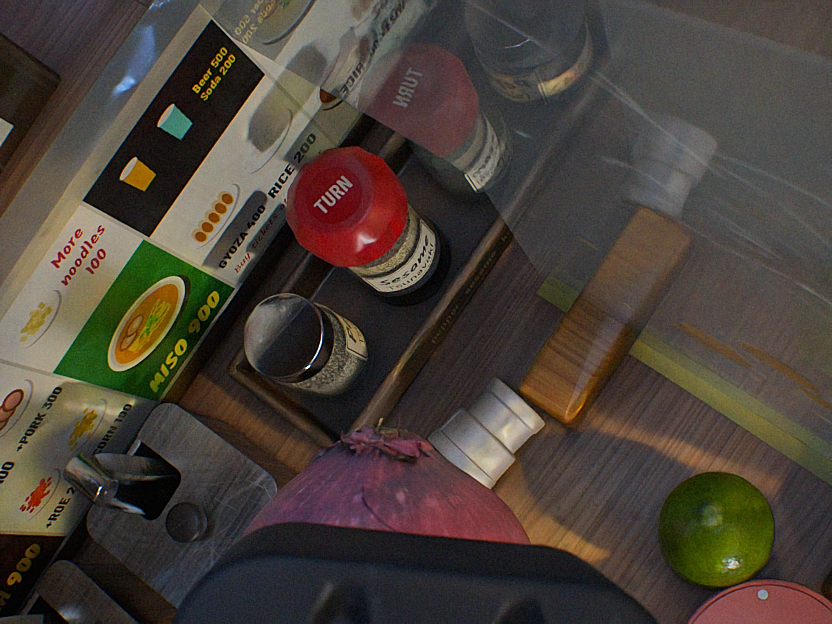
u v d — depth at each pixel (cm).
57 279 44.1
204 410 59.8
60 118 42.2
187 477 52.4
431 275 55.1
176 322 54.0
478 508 23.0
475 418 52.2
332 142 56.7
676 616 51.0
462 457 51.4
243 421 59.1
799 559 50.1
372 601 9.5
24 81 40.8
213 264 53.8
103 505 47.9
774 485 51.1
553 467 54.1
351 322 58.0
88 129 41.7
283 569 9.5
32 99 41.7
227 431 56.3
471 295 56.6
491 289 56.9
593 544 52.8
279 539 10.4
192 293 53.7
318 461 24.0
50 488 52.7
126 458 50.8
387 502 22.1
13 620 50.1
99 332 48.8
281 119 51.4
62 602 52.8
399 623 9.5
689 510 46.4
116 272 47.3
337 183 46.9
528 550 11.6
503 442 52.0
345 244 46.7
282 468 56.0
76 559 60.1
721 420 52.4
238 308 59.8
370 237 46.7
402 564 9.6
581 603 9.5
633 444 53.3
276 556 9.5
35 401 47.6
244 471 51.6
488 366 56.1
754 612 46.5
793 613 46.0
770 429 51.7
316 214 46.9
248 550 9.9
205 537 51.5
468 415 52.3
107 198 43.9
